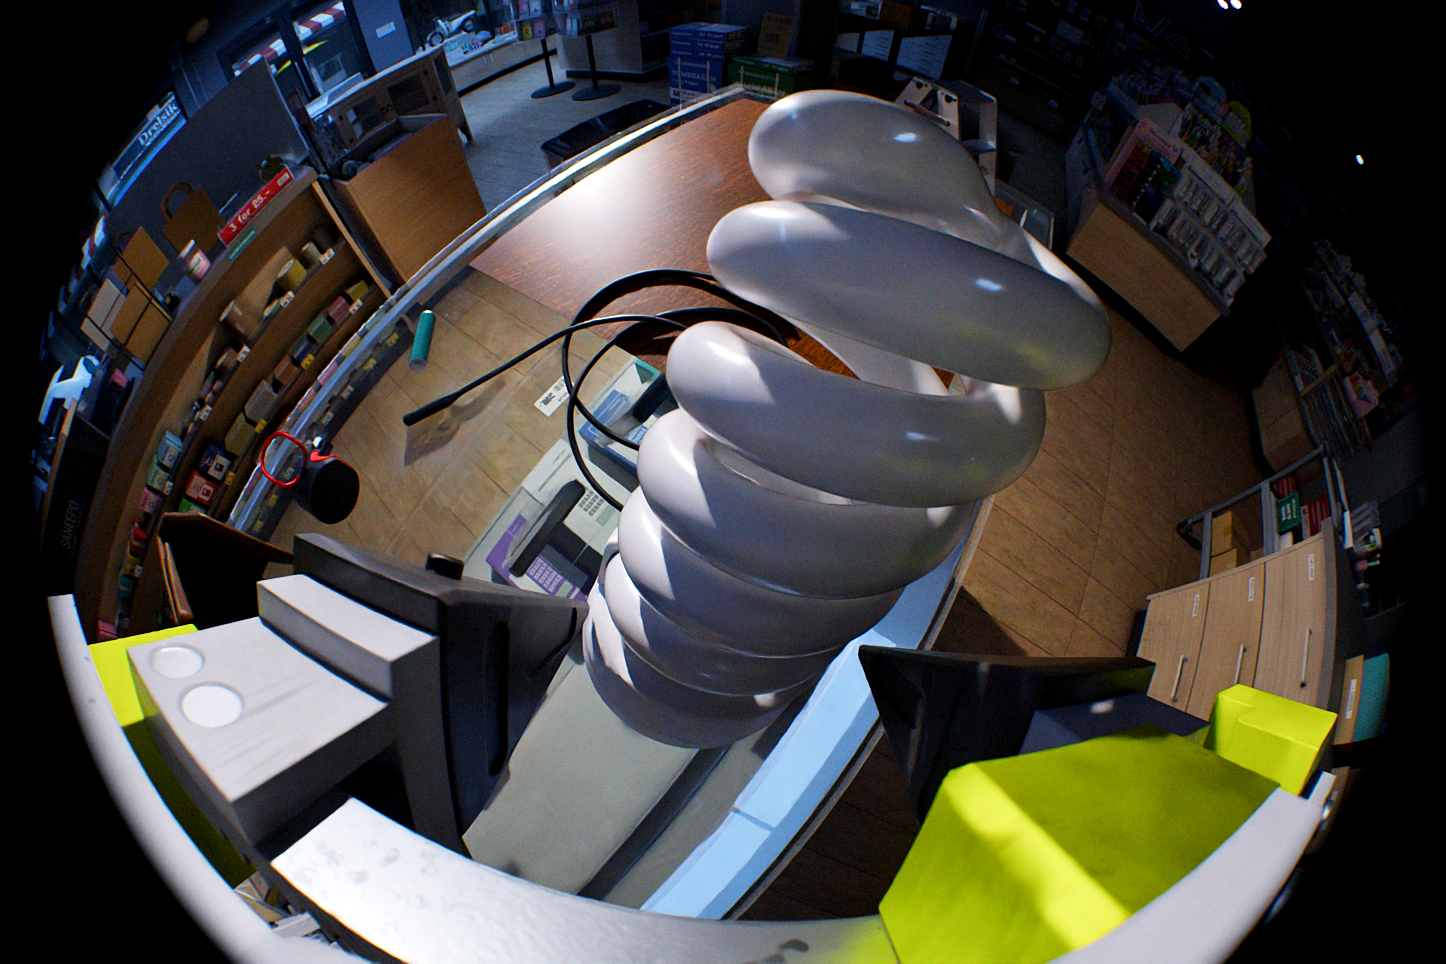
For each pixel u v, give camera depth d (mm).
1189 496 1278
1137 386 1503
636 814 454
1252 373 1516
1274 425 1220
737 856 159
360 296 1082
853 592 51
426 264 1338
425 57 1319
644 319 261
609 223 313
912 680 65
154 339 366
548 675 66
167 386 485
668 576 65
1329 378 674
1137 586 1123
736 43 1273
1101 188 1305
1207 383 1602
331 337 1039
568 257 296
